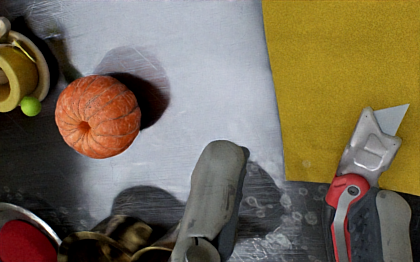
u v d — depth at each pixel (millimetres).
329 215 394
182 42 406
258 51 385
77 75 459
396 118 352
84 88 414
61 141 500
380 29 345
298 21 363
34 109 449
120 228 488
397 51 346
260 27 377
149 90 437
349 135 384
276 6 364
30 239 560
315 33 362
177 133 444
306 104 387
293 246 449
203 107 424
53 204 544
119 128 415
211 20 389
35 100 451
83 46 443
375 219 162
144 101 443
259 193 439
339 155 394
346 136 385
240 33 384
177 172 462
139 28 415
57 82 471
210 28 392
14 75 436
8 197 567
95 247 535
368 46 352
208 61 404
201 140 438
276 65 383
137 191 490
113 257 540
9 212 576
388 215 163
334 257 411
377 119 357
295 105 390
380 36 347
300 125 396
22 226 566
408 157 374
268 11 368
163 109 439
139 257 418
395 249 156
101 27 428
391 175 385
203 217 146
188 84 420
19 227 566
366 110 354
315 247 440
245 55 390
